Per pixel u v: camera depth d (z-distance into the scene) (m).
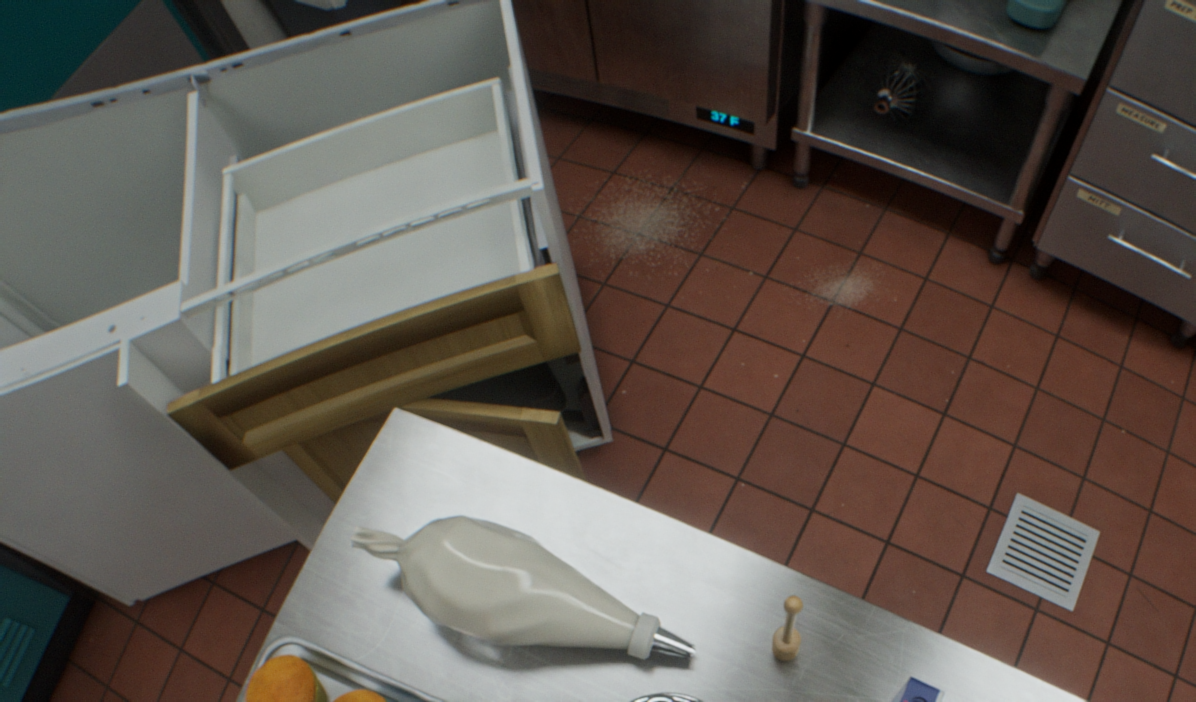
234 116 1.031
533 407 1.440
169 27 1.400
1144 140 1.249
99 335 0.851
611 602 0.631
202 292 0.931
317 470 1.266
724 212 1.783
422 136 1.065
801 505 1.654
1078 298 1.800
